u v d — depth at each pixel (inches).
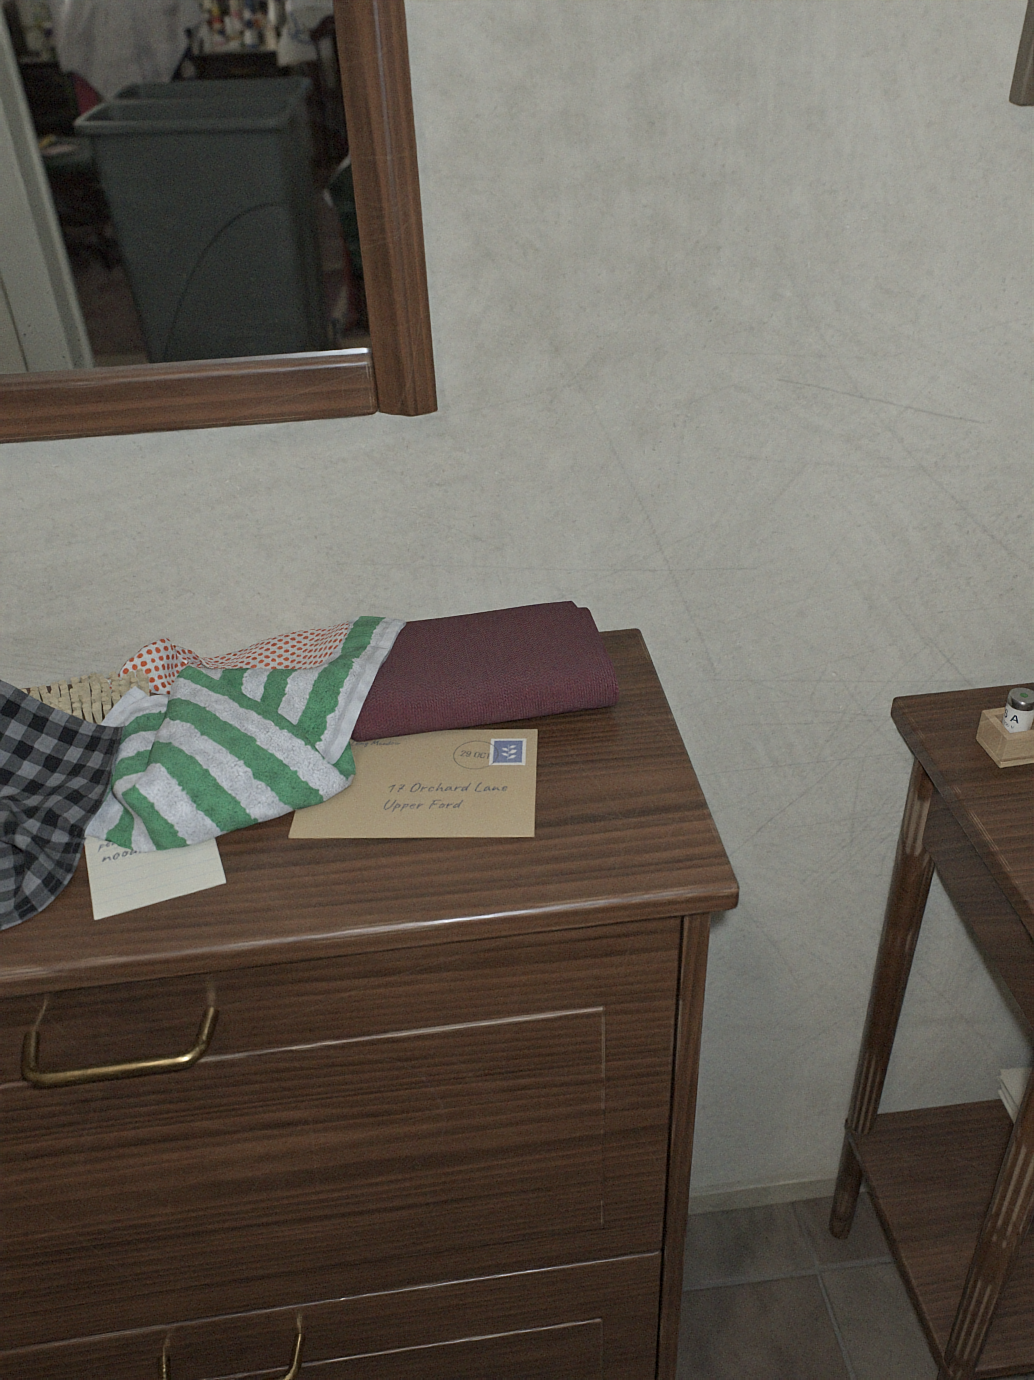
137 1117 31.96
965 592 40.76
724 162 31.74
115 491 34.86
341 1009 30.79
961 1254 49.39
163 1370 38.75
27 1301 36.12
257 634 38.21
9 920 29.03
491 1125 34.15
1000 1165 52.50
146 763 31.61
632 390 35.05
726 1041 53.27
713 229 32.69
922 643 41.79
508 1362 41.99
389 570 37.47
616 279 33.13
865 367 35.57
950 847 41.02
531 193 31.56
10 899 29.68
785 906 48.69
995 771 38.46
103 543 35.75
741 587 39.50
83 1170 32.94
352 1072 32.04
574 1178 36.17
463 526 36.91
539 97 30.28
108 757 32.48
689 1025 33.19
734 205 32.40
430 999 31.00
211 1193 34.29
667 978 31.70
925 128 31.91
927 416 36.76
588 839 30.79
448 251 32.14
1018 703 37.78
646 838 30.74
